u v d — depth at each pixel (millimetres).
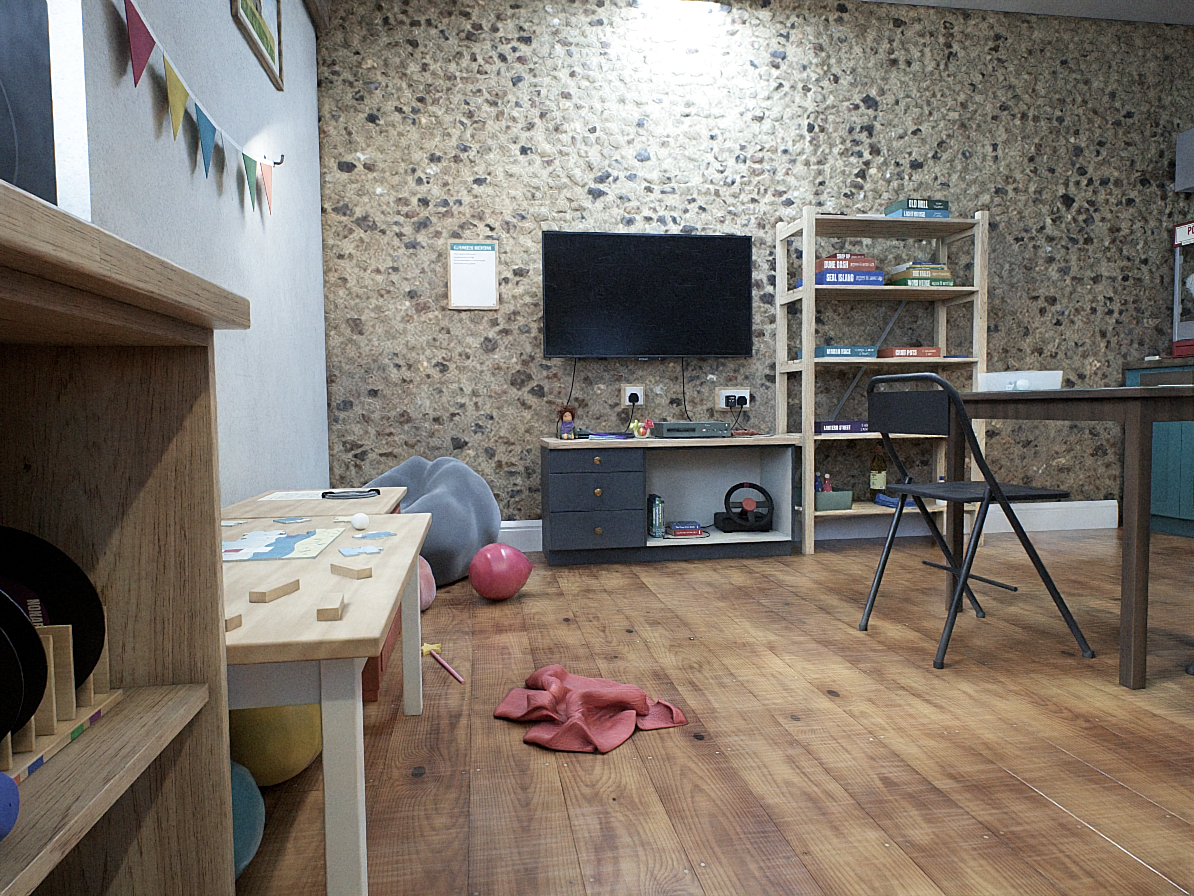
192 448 741
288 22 2956
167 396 735
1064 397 1983
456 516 3008
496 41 3590
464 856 1184
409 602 1716
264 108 2586
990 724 1646
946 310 4009
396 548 1328
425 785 1409
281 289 2766
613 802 1340
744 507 3531
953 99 3952
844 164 3884
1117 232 4139
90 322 535
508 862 1166
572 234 3543
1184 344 3963
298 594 1003
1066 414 2028
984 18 3954
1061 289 4102
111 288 498
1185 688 1837
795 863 1155
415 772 1460
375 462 3604
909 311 3973
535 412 3707
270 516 1749
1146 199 4157
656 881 1115
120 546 735
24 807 518
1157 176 4149
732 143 3788
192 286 605
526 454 3710
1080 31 4045
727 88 3767
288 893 1098
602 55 3663
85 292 506
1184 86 4154
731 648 2182
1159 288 4197
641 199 3730
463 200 3603
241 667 833
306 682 844
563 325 3559
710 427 3443
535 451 3717
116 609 738
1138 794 1345
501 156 3620
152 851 754
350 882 853
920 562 3331
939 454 3951
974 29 3951
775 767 1462
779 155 3826
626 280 3593
